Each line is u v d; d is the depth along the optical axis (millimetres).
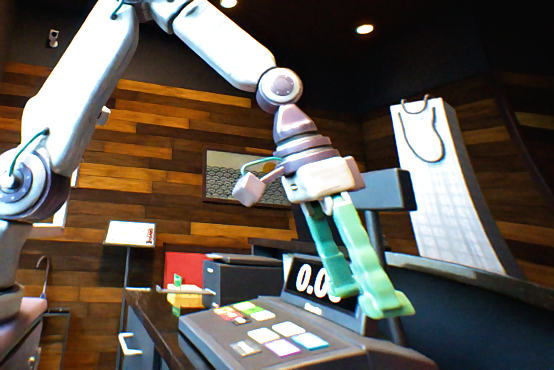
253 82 424
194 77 3430
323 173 355
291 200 418
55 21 3270
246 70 429
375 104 3559
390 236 3199
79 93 435
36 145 410
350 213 336
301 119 399
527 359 722
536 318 706
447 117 818
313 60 3850
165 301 1086
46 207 401
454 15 2944
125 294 1236
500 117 2566
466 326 779
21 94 2976
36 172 390
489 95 2637
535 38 2831
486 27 2795
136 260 2772
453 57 2888
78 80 442
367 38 3503
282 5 3082
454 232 752
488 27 2799
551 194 2361
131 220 2857
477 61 2734
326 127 3605
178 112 3270
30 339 407
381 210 638
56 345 2477
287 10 3147
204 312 798
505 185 2510
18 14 3206
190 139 3213
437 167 795
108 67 446
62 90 439
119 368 2307
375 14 3127
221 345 610
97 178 2904
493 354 753
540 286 604
